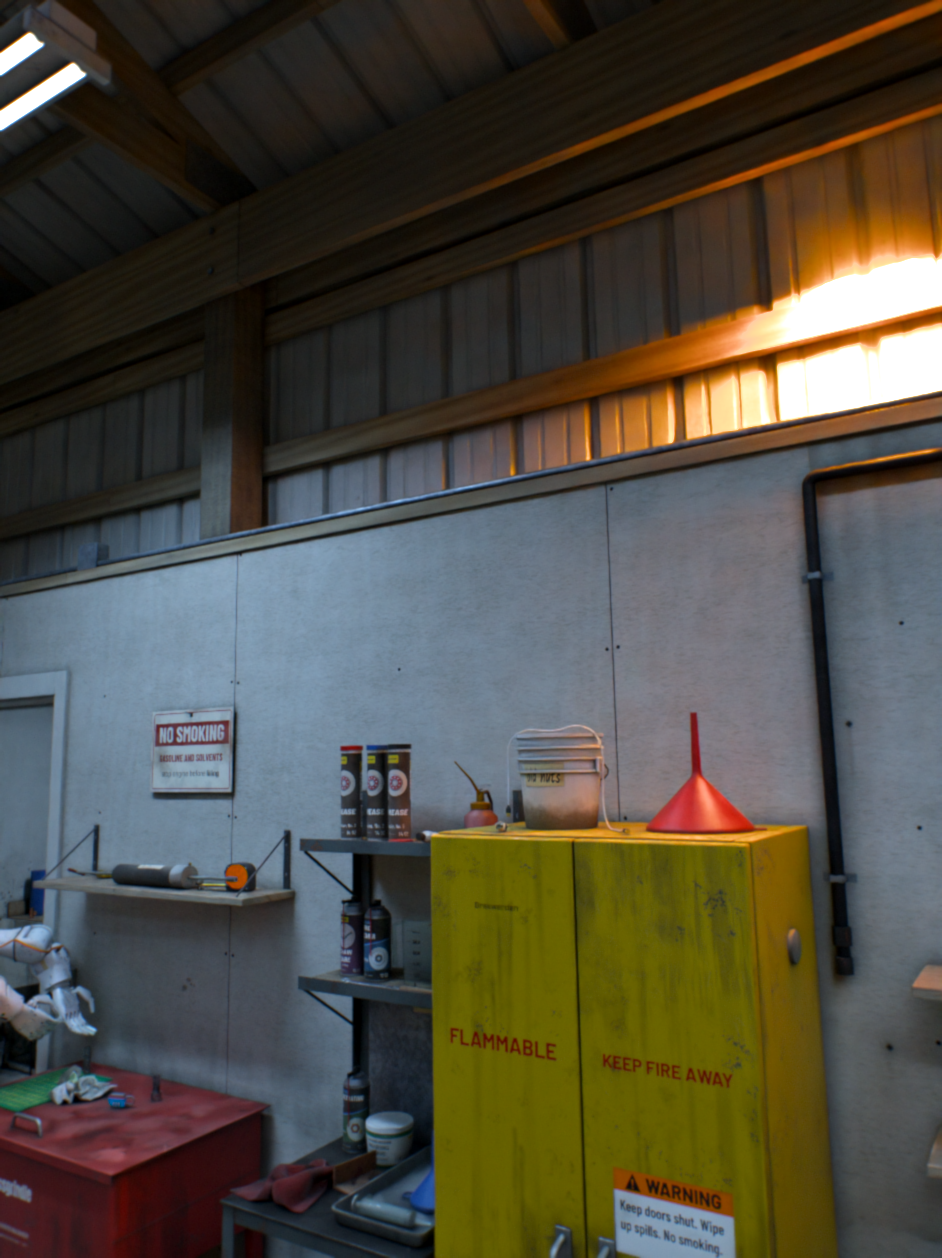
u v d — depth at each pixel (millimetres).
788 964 1636
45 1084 2693
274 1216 1889
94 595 3205
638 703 2096
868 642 1852
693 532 2074
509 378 2619
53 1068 3027
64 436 3746
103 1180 2097
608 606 2164
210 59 2824
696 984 1510
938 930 1728
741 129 2289
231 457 2937
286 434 3063
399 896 2381
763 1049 1472
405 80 2876
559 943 1647
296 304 3106
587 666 2174
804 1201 1580
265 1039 2563
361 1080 2227
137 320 3217
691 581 2063
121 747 3034
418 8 2669
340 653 2582
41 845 6202
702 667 2027
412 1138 2158
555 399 2484
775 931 1586
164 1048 2767
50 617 3326
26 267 3924
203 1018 2697
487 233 2711
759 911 1517
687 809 1707
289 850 2592
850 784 1839
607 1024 1582
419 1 2653
